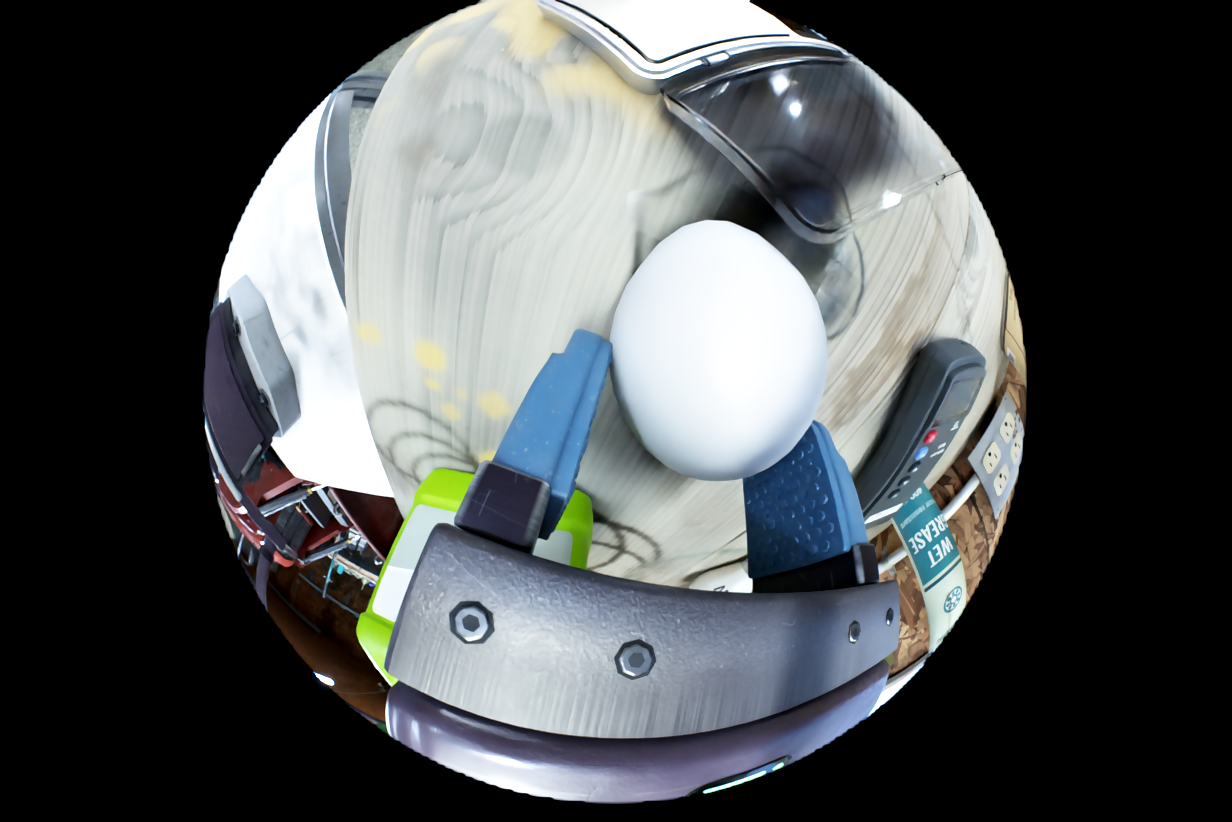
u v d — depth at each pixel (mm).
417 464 163
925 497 154
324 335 169
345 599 3367
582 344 62
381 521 1671
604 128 65
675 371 52
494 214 81
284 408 188
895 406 129
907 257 77
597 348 63
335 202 125
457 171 71
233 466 87
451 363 116
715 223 52
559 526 141
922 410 97
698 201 79
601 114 62
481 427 139
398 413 136
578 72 52
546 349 113
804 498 65
